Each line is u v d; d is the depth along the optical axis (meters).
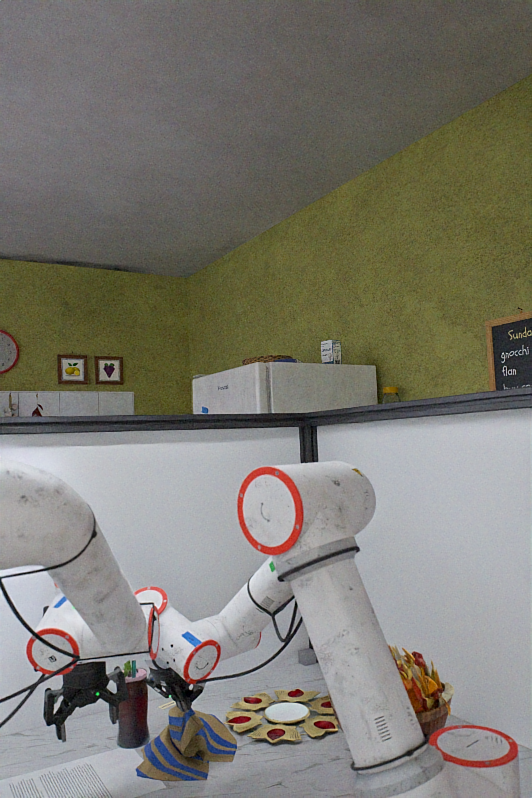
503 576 1.323
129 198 3.070
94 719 1.502
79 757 1.312
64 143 2.486
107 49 1.908
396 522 1.605
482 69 2.097
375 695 0.750
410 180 2.632
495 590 1.340
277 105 2.280
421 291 2.579
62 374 4.029
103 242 3.702
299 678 1.719
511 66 2.084
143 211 3.248
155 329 4.403
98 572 0.737
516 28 1.884
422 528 1.527
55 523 0.645
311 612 0.799
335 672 0.771
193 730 1.255
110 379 4.190
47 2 1.688
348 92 2.212
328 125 2.442
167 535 1.673
